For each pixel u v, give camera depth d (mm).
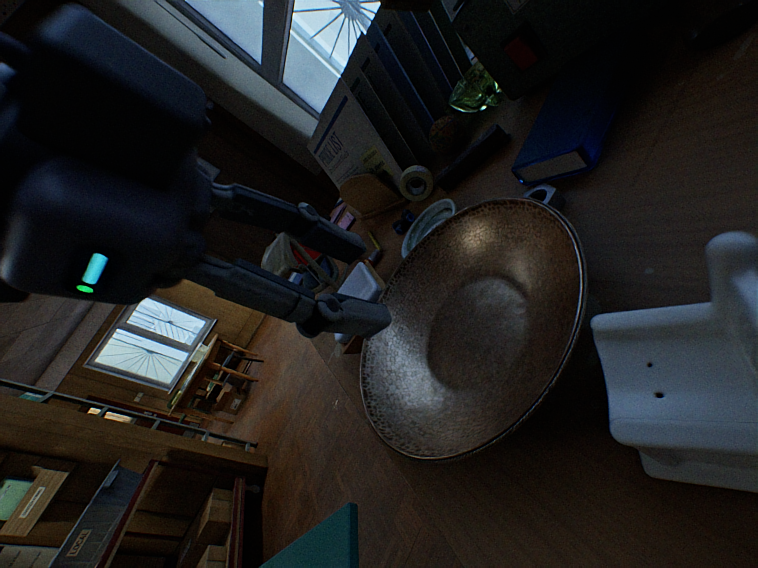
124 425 1837
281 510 1685
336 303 109
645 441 91
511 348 195
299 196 2150
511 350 194
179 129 60
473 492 168
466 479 175
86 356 5189
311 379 2360
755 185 136
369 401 233
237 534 1585
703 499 103
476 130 442
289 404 2471
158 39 1168
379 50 471
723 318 90
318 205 2219
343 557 245
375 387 248
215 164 1897
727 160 151
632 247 167
